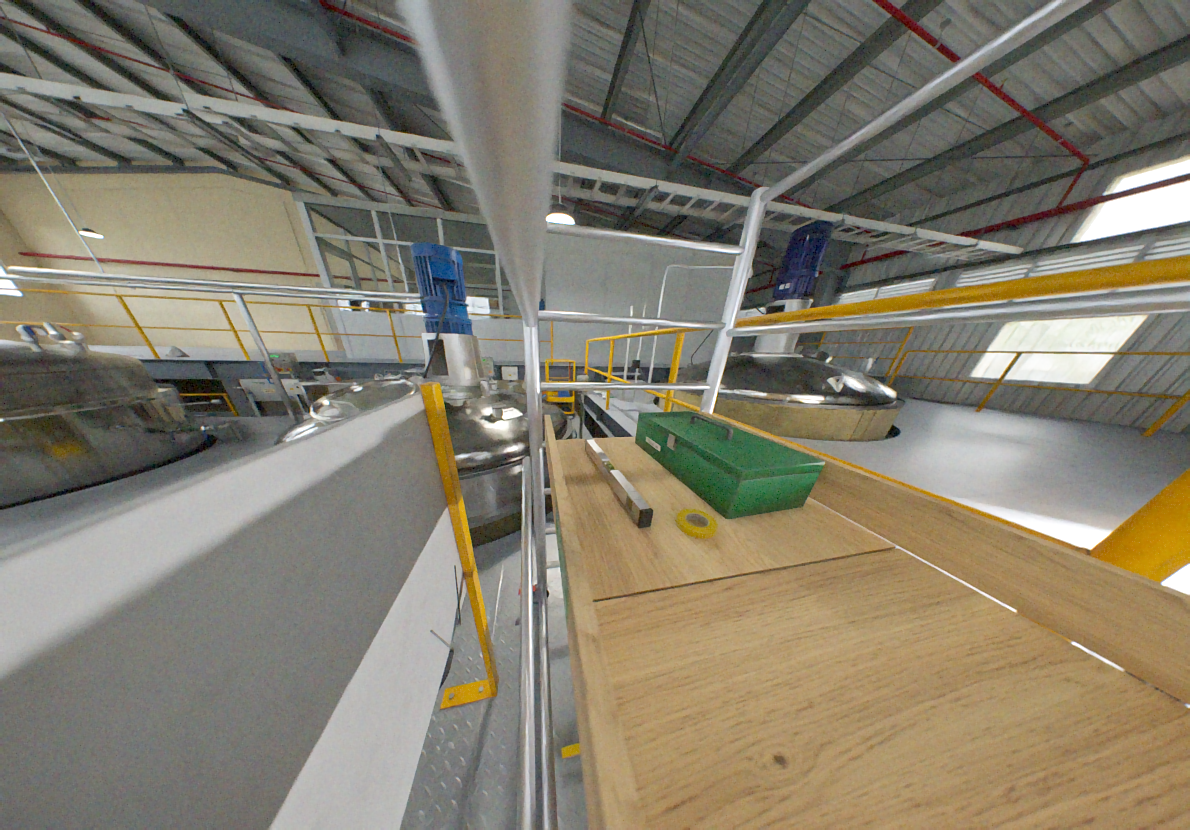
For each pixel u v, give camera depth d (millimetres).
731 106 3369
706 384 950
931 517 404
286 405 2642
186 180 6935
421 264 2072
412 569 408
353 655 276
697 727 222
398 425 383
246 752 175
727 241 6679
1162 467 1784
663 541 438
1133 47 2309
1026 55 2357
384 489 343
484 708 900
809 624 310
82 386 2174
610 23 2738
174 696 143
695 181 4358
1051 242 3377
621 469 698
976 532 363
